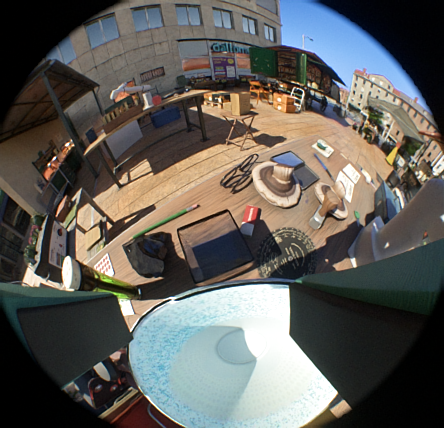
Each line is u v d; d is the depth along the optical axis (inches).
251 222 10.26
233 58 152.56
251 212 10.67
